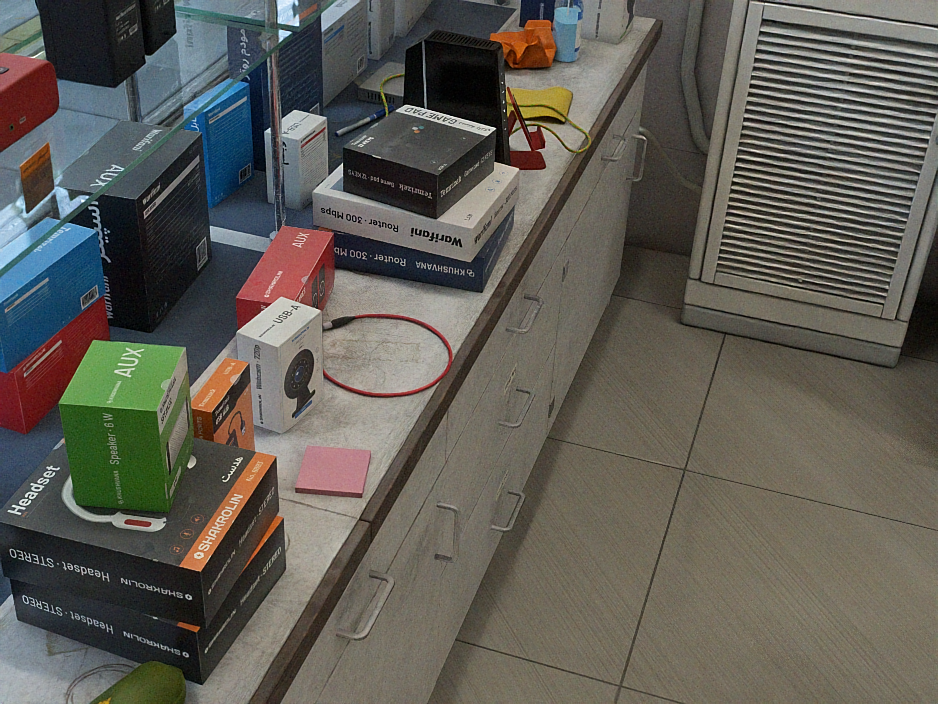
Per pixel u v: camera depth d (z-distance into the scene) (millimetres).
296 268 1691
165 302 1738
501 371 2032
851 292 2908
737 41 2680
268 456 1287
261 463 1278
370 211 1795
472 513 2054
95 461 1184
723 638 2284
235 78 1566
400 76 2372
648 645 2263
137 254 1645
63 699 1219
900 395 2899
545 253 2166
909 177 2719
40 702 1215
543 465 2648
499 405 2074
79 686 1232
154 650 1235
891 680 2223
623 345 3014
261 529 1288
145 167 1667
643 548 2461
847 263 2869
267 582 1327
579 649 2249
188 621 1198
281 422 1538
